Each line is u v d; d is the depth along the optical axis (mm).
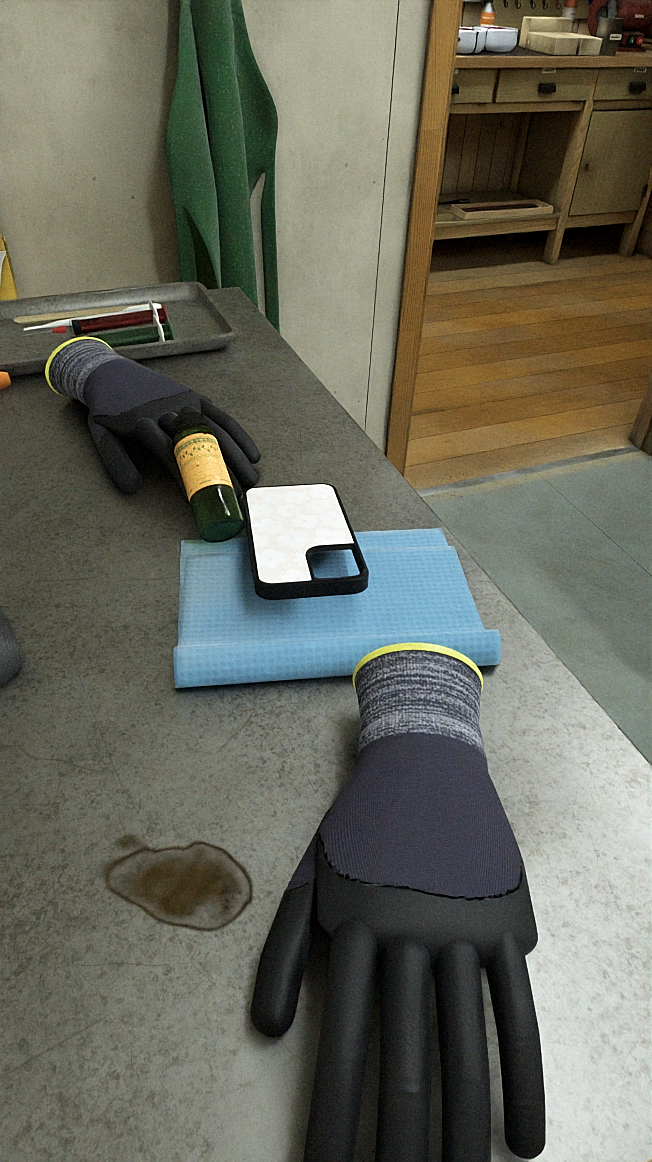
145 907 347
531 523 2129
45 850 367
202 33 1193
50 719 428
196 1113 287
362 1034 274
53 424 680
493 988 293
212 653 444
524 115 3795
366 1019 278
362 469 641
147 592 513
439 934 297
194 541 556
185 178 1270
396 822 328
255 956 333
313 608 504
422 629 491
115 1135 281
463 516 2142
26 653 466
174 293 909
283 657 447
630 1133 288
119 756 411
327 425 697
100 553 543
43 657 464
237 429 627
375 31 1374
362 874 314
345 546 514
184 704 440
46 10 1179
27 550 542
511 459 2389
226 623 490
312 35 1340
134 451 650
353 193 1545
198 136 1247
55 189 1338
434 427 2528
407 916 300
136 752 413
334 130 1454
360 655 451
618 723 1589
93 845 370
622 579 1954
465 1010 279
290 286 1619
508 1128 274
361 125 1467
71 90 1256
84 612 495
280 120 1407
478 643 459
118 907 347
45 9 1178
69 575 523
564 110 3400
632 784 409
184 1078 296
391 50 1404
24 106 1245
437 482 2272
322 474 633
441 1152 281
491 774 411
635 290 3628
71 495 596
